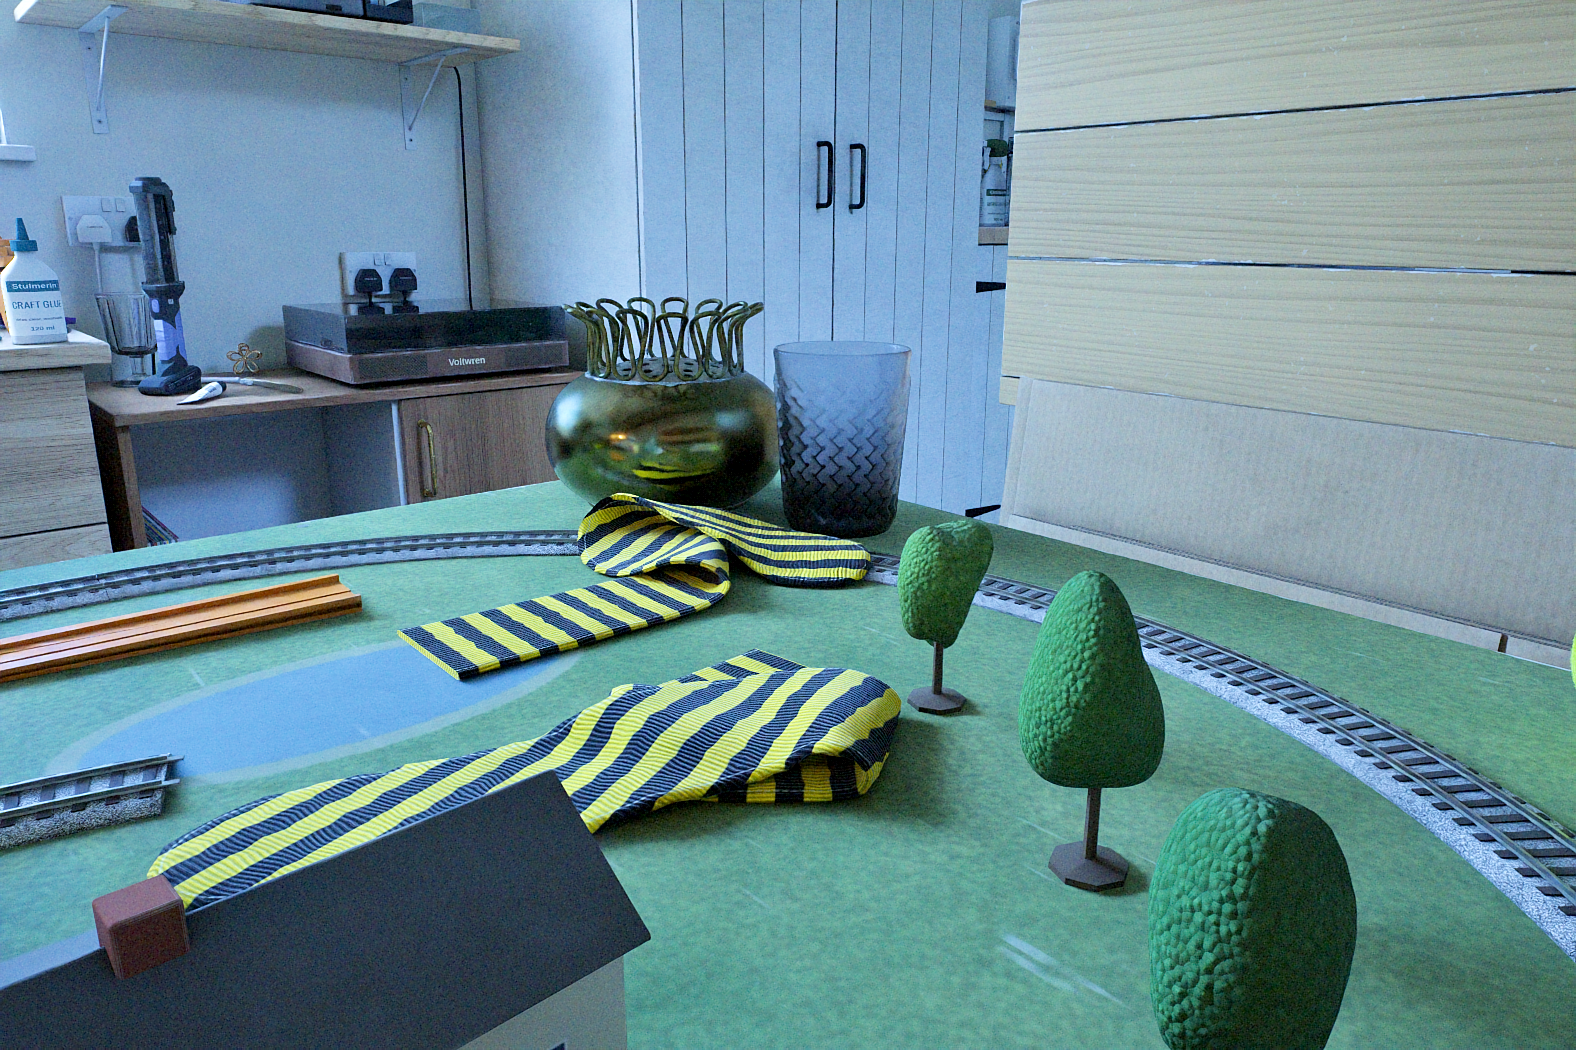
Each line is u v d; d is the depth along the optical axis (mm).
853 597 517
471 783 335
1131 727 270
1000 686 417
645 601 500
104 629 461
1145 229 934
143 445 1996
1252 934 179
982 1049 232
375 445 1989
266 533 620
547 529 631
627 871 295
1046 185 1002
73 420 1447
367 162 2206
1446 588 730
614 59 1916
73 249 1906
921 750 365
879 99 2253
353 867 182
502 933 186
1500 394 753
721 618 488
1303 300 843
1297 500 803
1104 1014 242
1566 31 692
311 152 2132
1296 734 375
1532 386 738
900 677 425
